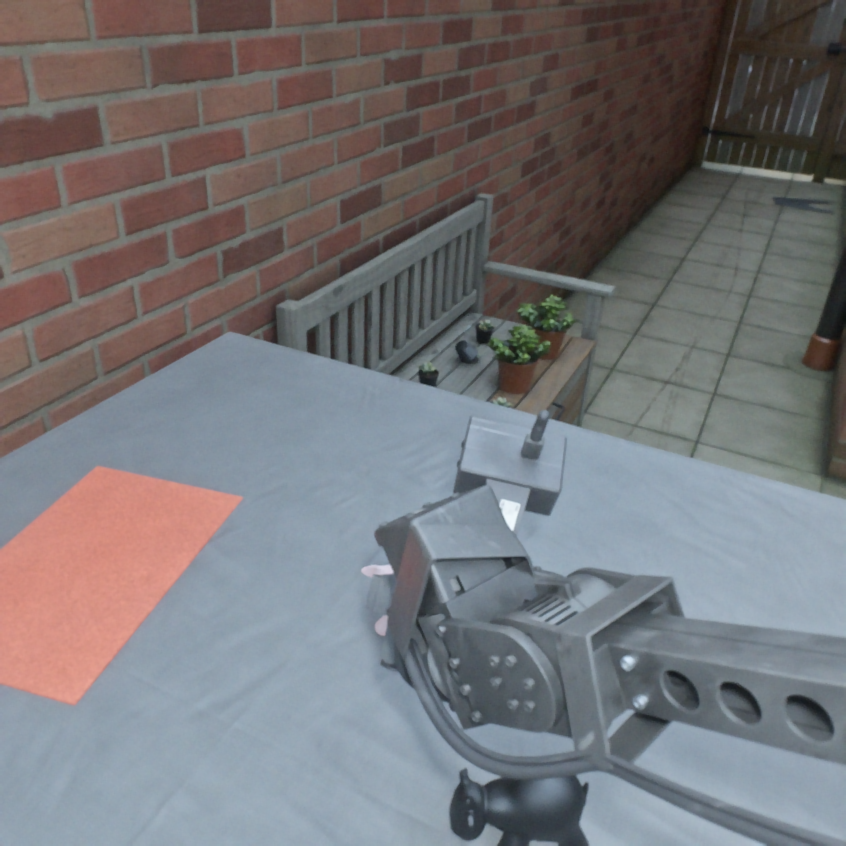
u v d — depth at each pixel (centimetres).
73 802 66.6
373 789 68.9
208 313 154.6
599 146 400.8
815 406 326.7
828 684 25.6
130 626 83.9
